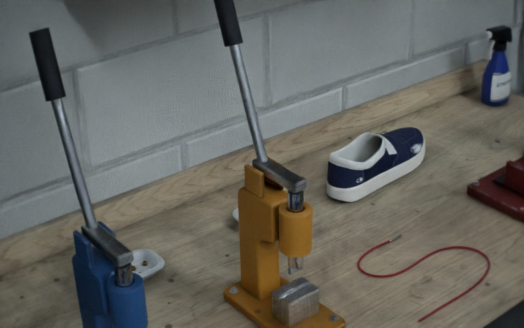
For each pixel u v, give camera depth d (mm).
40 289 1443
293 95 1796
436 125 1957
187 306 1401
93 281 1139
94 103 1505
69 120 1485
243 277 1398
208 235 1584
